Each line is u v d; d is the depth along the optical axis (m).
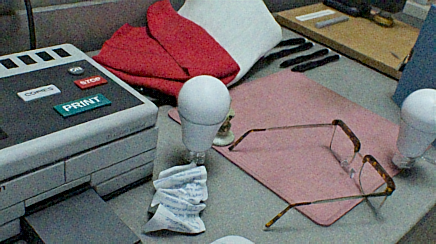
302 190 0.545
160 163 0.550
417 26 1.334
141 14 0.796
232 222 0.489
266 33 0.778
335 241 0.490
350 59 0.909
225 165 0.567
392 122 0.725
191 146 0.527
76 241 0.403
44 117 0.420
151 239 0.452
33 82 0.466
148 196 0.501
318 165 0.592
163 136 0.596
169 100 0.660
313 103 0.728
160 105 0.657
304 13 1.028
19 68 0.486
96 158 0.441
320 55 0.893
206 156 0.576
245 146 0.601
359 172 0.562
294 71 0.814
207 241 0.461
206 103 0.486
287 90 0.750
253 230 0.484
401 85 0.767
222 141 0.591
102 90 0.475
